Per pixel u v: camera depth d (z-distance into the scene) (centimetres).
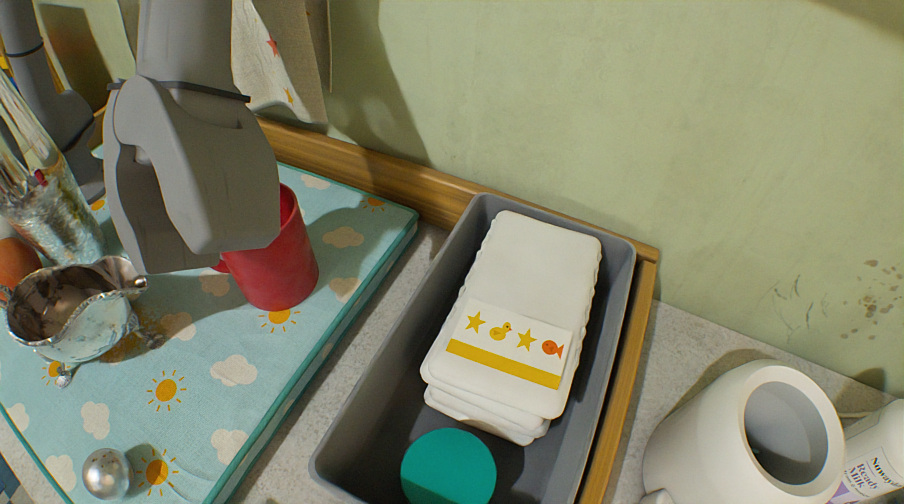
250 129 25.8
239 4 34.1
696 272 42.2
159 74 21.1
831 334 38.0
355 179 51.9
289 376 35.1
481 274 34.8
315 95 38.5
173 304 38.7
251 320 38.2
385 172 48.5
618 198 40.8
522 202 43.9
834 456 21.1
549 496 29.3
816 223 31.5
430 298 37.6
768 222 34.1
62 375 31.5
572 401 37.0
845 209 29.0
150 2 21.0
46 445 27.9
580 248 37.4
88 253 39.4
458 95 40.8
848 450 26.1
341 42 42.0
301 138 50.9
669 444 29.0
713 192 35.2
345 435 28.8
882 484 22.4
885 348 34.9
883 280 30.6
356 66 43.5
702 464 24.1
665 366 40.0
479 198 41.5
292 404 35.8
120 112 21.1
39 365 32.7
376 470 32.7
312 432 35.0
